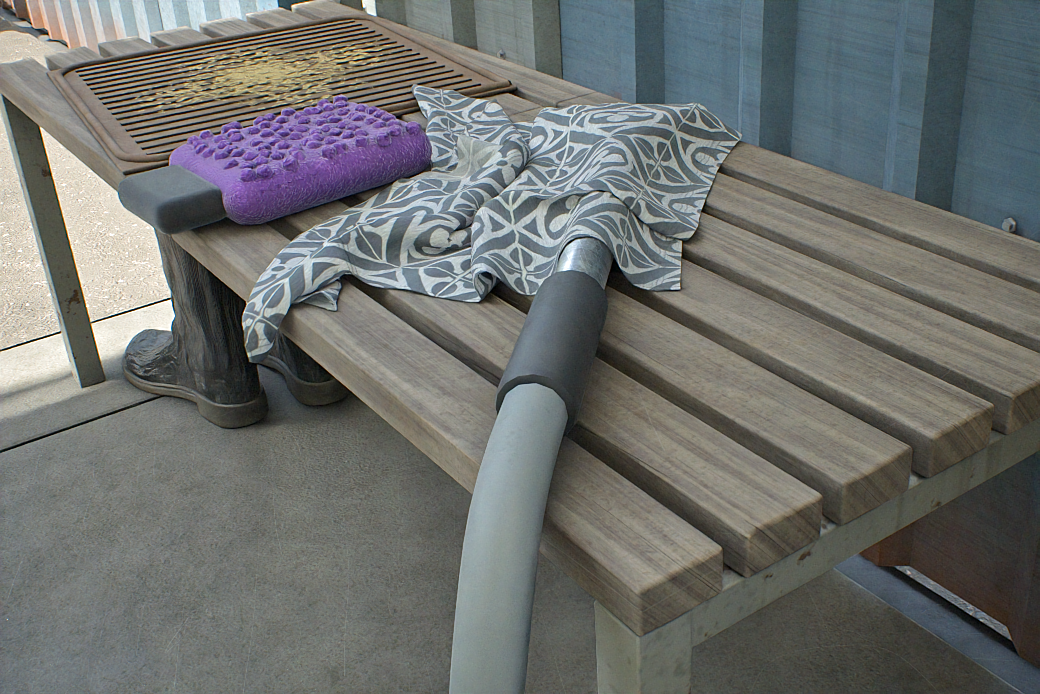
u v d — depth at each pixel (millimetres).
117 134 1233
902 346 768
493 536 587
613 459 694
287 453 1548
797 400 716
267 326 860
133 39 1610
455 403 737
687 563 591
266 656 1220
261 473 1511
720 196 1002
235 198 981
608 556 599
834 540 662
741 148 1100
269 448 1561
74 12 3280
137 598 1313
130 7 2825
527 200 937
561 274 778
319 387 1628
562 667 1181
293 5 1733
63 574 1357
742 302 832
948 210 1050
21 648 1253
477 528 593
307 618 1267
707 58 1246
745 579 628
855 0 1064
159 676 1204
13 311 1970
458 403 737
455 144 1135
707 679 1155
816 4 1102
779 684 1144
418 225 919
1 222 2324
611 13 1354
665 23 1283
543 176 1029
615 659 617
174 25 2548
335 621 1260
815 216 954
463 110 1235
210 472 1520
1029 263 858
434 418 723
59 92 1404
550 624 1236
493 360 783
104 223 2287
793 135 1179
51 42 3662
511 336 809
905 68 1012
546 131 1114
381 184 1062
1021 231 997
